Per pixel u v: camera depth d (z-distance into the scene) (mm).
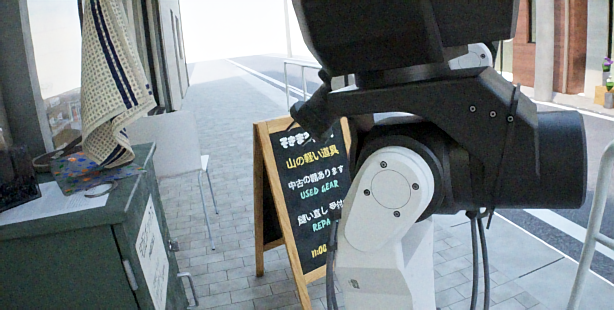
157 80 4638
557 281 1589
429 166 405
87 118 663
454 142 404
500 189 381
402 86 396
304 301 1548
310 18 379
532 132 340
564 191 347
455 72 428
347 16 360
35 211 560
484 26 318
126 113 667
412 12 328
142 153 864
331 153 1659
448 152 403
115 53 644
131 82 663
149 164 834
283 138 1526
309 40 405
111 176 709
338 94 438
